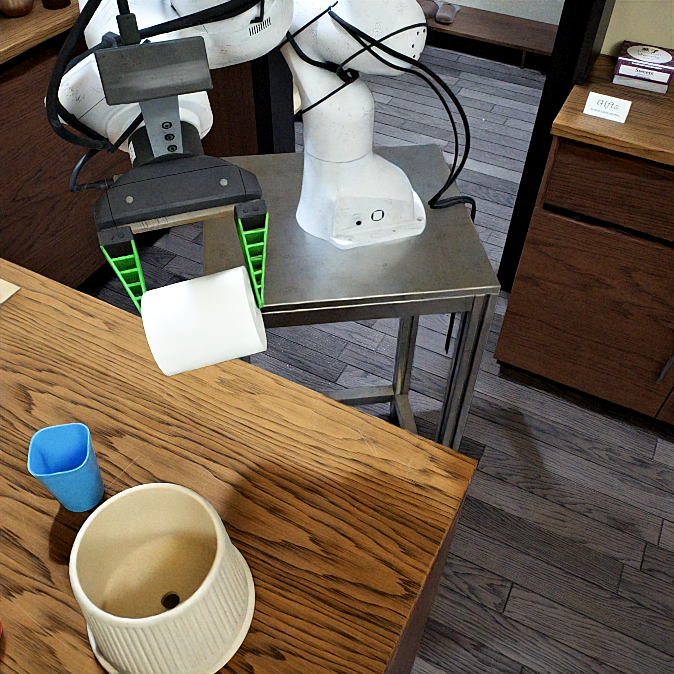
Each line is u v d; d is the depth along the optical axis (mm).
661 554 1688
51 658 658
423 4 3718
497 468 1858
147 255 2466
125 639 554
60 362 924
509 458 1881
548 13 3676
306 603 701
